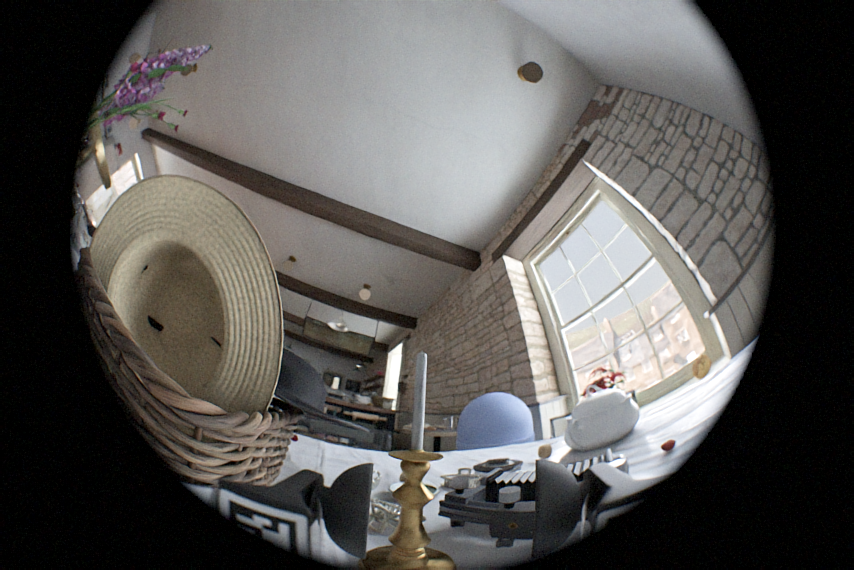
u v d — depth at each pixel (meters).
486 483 0.121
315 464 0.203
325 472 0.179
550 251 1.989
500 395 0.855
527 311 1.679
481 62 1.361
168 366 0.076
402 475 0.209
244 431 0.057
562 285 1.683
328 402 1.319
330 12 1.036
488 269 2.415
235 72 1.236
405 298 3.646
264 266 0.193
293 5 0.902
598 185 1.490
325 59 1.346
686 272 0.519
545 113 1.575
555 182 1.739
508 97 1.536
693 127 0.371
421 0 1.013
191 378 0.094
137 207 0.073
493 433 0.620
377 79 1.504
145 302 0.083
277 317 0.186
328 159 2.015
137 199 0.072
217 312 0.178
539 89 1.438
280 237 2.837
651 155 0.748
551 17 0.788
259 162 2.010
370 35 1.231
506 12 1.012
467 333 2.267
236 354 0.135
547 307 1.665
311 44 1.228
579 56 1.064
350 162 2.038
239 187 2.243
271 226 2.696
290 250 3.018
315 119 1.727
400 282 3.323
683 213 0.500
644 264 0.887
